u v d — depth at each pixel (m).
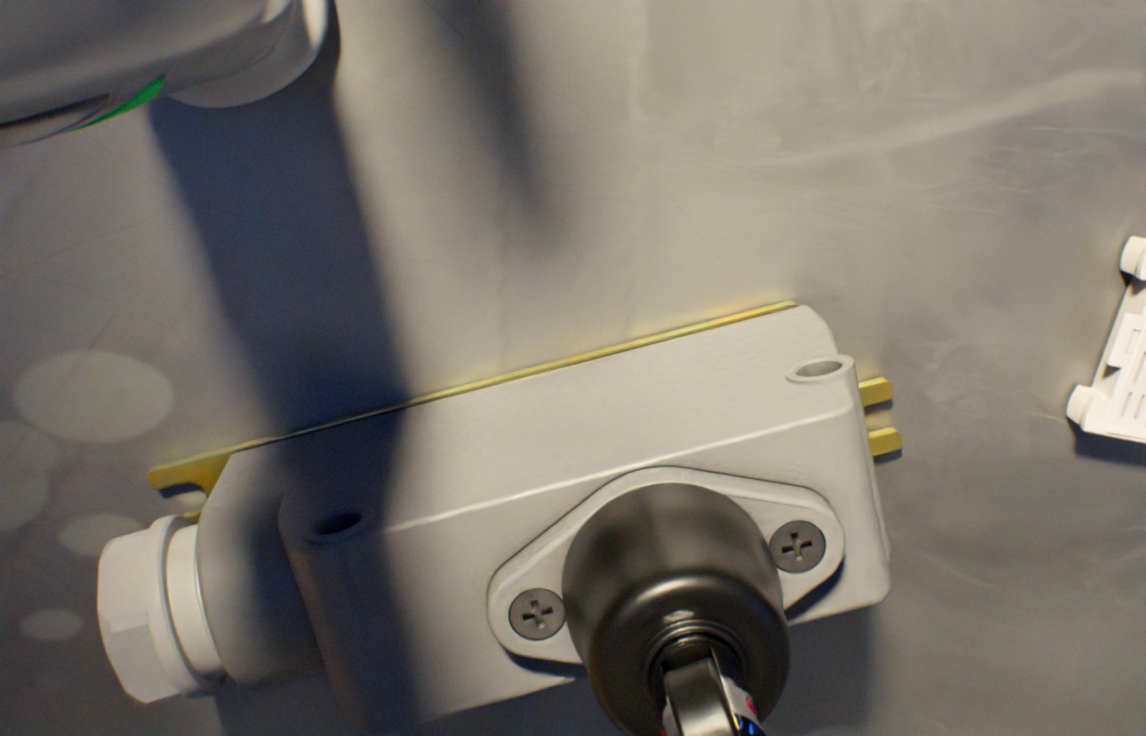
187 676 0.160
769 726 0.208
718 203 0.181
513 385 0.181
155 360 0.181
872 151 0.180
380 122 0.174
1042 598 0.204
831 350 0.163
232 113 0.172
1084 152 0.183
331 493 0.158
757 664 0.126
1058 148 0.183
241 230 0.177
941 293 0.188
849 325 0.188
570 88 0.174
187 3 0.106
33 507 0.186
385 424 0.178
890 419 0.193
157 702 0.163
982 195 0.184
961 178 0.183
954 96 0.179
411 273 0.180
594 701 0.204
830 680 0.206
